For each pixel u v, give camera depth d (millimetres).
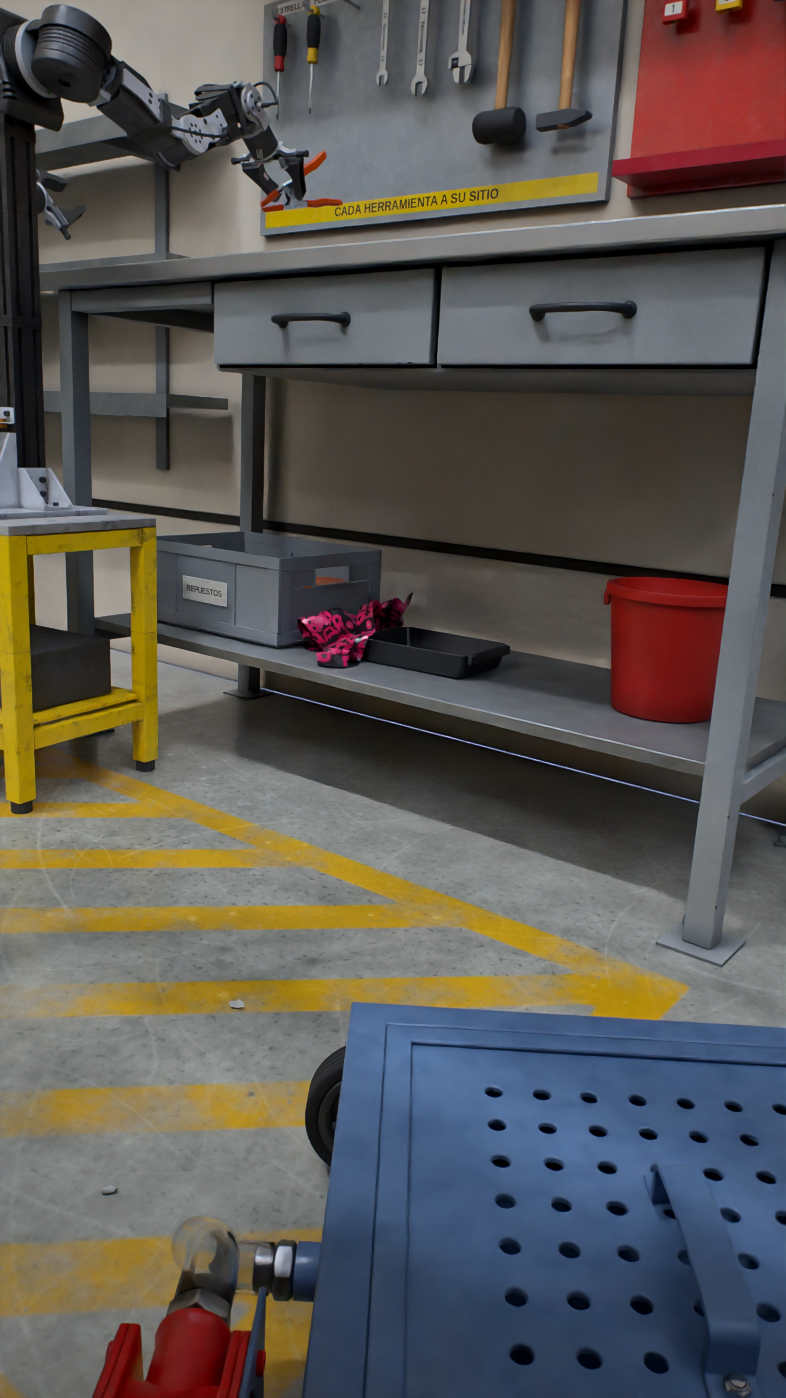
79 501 2010
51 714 1723
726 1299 526
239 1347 492
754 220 1122
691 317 1209
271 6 2184
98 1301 758
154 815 1704
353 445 2266
